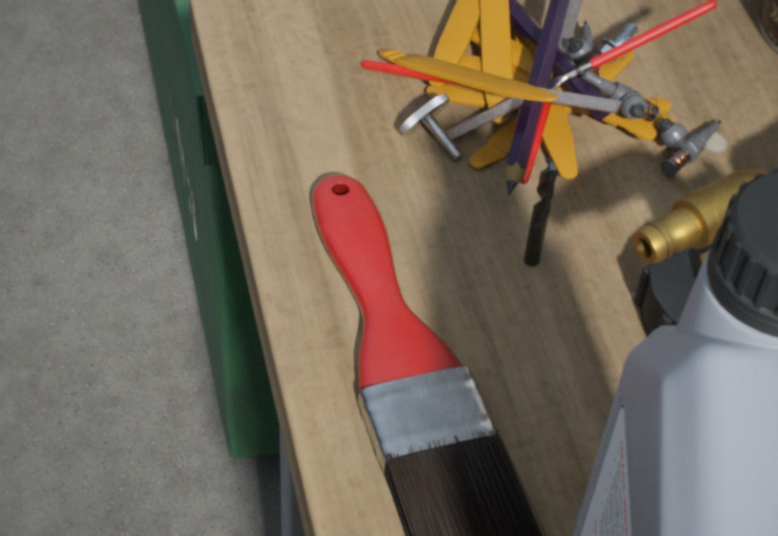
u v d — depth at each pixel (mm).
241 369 1419
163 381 1704
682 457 370
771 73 786
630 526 417
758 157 745
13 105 1988
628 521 421
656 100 760
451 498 593
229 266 1294
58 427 1658
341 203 694
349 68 776
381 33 795
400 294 664
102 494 1604
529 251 684
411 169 730
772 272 354
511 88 705
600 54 732
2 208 1867
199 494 1609
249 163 729
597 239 705
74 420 1665
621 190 727
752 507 356
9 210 1866
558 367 655
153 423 1666
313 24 798
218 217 1242
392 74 775
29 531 1572
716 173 737
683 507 365
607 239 705
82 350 1729
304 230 702
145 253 1828
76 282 1794
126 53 2063
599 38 799
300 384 644
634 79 779
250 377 1433
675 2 821
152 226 1857
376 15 805
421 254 695
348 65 778
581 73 726
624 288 686
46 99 1998
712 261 375
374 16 804
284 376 646
